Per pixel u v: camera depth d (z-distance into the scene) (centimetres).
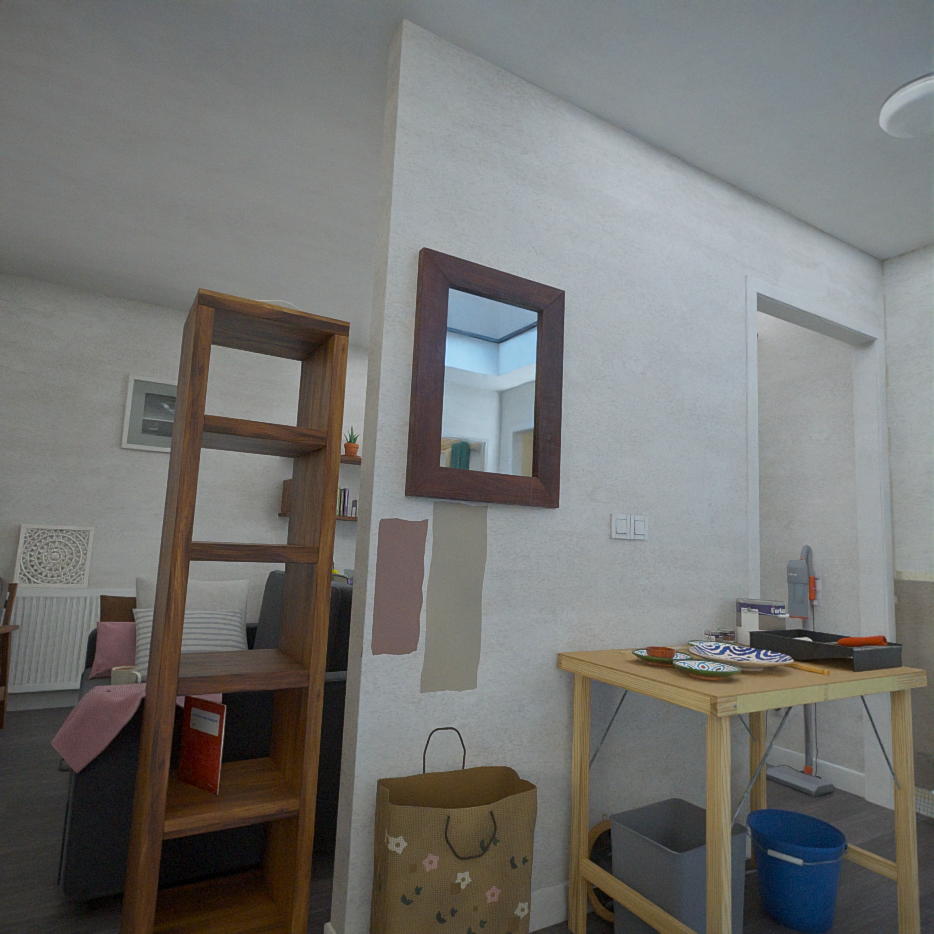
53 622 362.7
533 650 183.6
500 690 176.8
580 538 196.2
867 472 295.6
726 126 217.6
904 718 181.4
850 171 239.4
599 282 209.6
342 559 465.2
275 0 174.8
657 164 229.5
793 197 258.4
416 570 166.5
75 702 373.1
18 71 206.8
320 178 260.3
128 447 397.6
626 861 167.2
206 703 165.2
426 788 156.4
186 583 149.8
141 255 341.3
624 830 168.4
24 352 375.6
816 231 280.6
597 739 193.1
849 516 304.4
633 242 219.6
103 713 173.4
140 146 244.2
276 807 156.2
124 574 392.6
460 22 179.3
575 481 197.1
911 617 281.9
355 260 335.4
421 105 179.5
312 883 193.4
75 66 203.4
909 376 292.6
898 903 178.1
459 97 186.5
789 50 183.8
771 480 342.0
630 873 165.8
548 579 188.6
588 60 191.1
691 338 231.1
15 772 269.1
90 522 385.6
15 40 193.6
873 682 169.4
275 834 174.8
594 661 173.6
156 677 150.1
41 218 305.2
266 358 448.8
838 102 203.8
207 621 276.8
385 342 167.4
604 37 182.2
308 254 330.8
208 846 185.1
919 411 287.5
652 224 225.4
